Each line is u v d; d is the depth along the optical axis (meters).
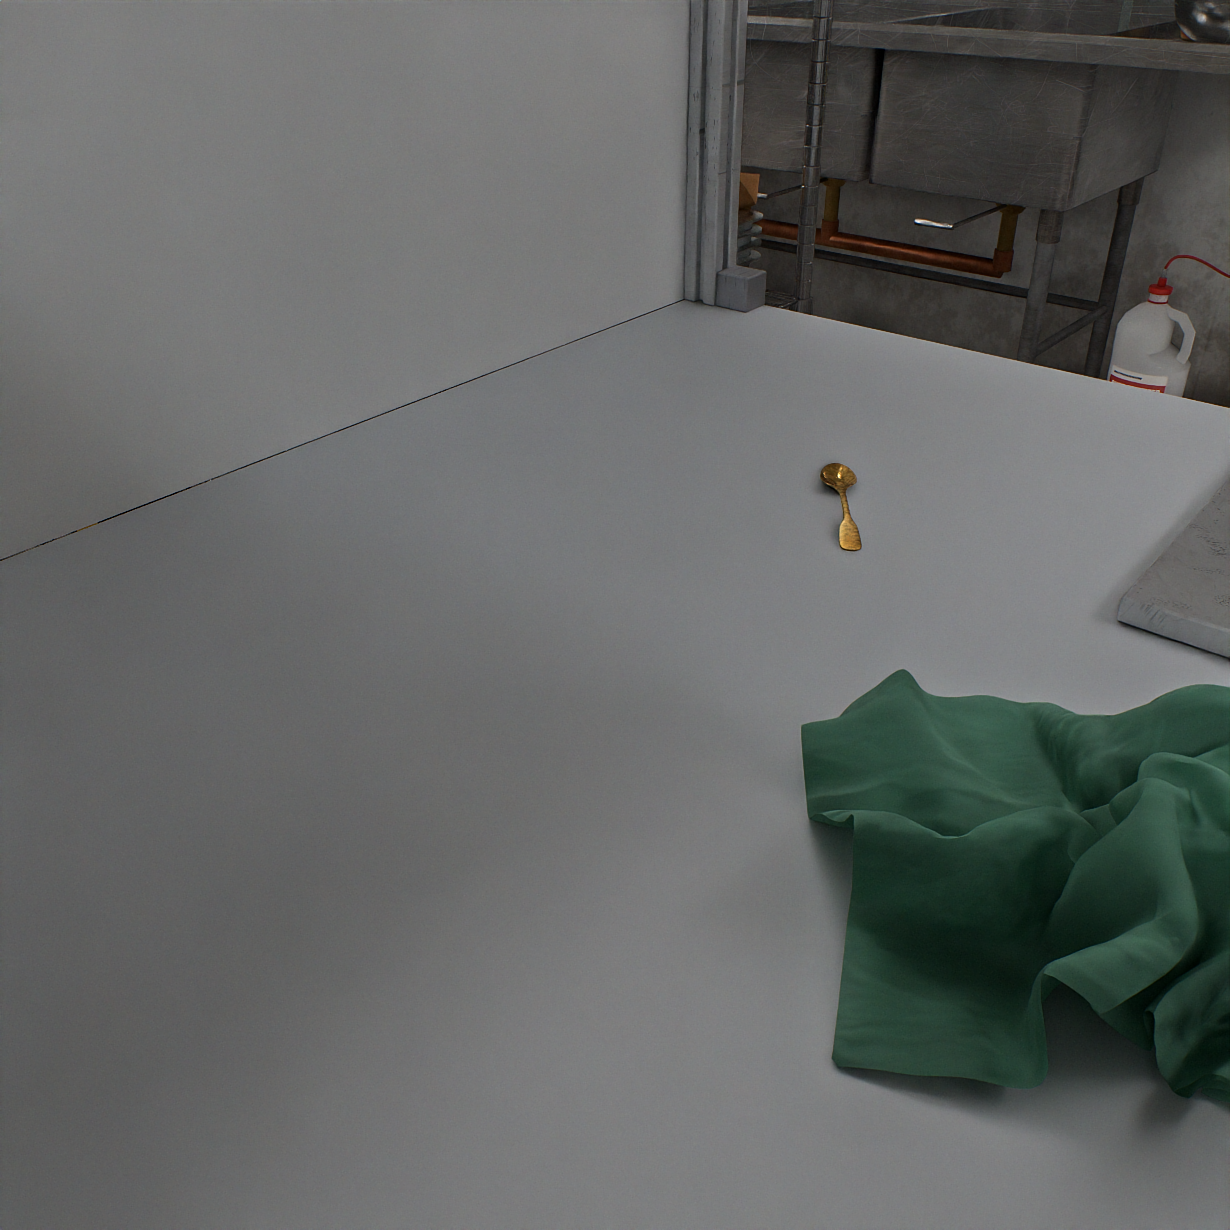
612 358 1.081
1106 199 2.920
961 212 3.180
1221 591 0.674
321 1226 0.373
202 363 0.824
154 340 0.790
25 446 0.746
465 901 0.495
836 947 0.471
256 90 0.786
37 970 0.465
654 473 0.863
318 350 0.898
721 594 0.712
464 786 0.559
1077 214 2.981
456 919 0.486
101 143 0.719
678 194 1.172
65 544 0.776
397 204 0.909
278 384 0.880
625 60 1.049
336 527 0.793
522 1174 0.388
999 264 2.800
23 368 0.729
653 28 1.063
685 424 0.943
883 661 0.647
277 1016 0.444
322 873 0.510
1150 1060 0.423
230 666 0.650
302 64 0.806
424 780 0.564
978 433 0.922
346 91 0.840
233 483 0.856
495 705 0.616
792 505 0.815
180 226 0.777
